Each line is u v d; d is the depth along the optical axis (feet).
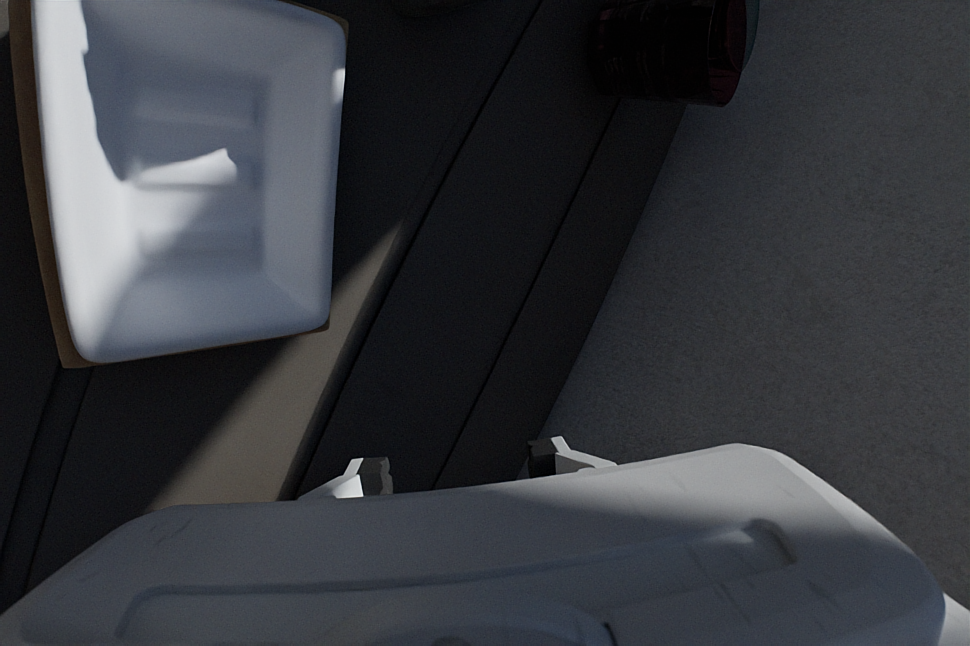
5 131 0.342
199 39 0.364
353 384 0.784
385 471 0.523
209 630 0.226
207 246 0.461
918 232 0.956
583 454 0.478
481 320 0.978
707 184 1.390
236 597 0.257
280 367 0.667
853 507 0.262
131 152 0.381
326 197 0.469
